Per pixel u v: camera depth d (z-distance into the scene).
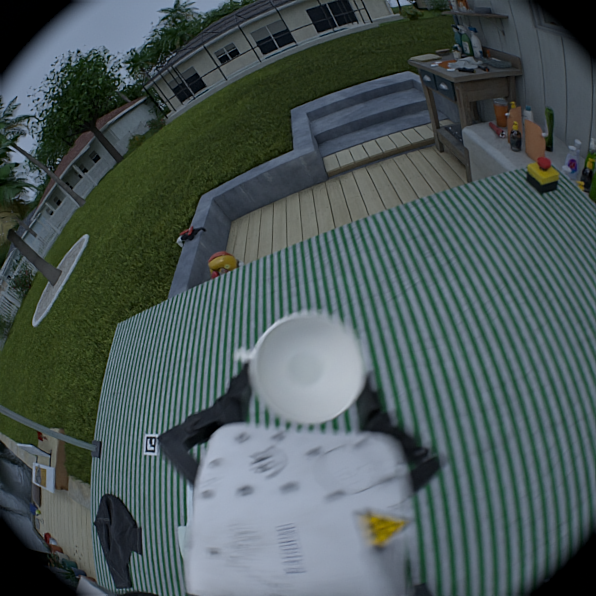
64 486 1.686
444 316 0.485
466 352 0.431
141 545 0.424
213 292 0.810
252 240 2.462
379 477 0.110
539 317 0.391
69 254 5.308
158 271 2.316
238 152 2.932
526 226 0.491
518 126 0.969
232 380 0.188
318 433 0.137
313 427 0.476
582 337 0.326
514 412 0.337
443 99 2.120
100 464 0.627
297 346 0.227
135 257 2.631
